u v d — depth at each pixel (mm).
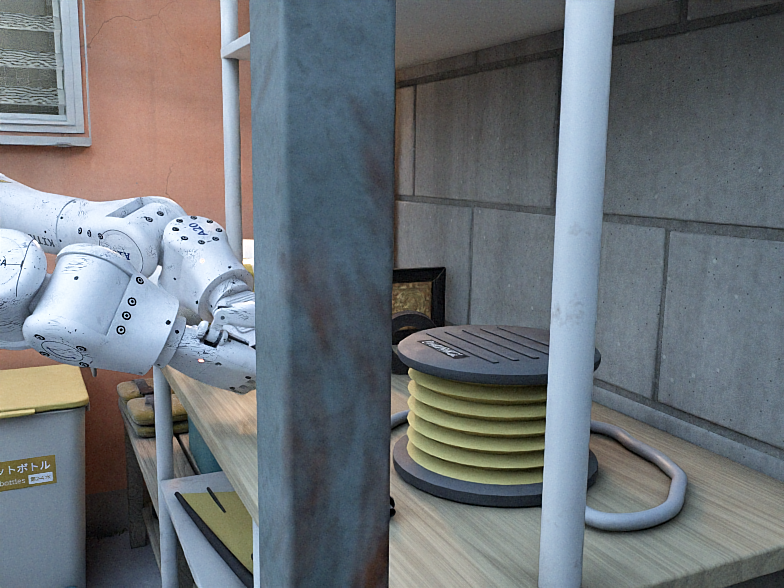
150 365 710
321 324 255
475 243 1157
